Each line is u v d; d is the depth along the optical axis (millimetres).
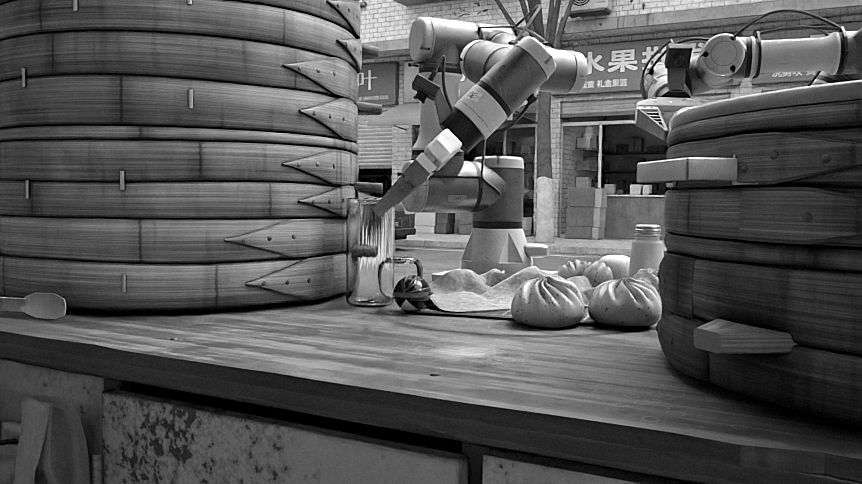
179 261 923
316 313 962
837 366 483
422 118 1293
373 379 616
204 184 925
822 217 483
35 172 930
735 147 545
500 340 793
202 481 722
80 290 918
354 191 1132
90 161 906
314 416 1110
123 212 908
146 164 906
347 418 624
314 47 1011
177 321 888
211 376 667
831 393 486
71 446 803
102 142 904
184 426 730
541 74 1014
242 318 916
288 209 989
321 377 621
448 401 556
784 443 465
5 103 956
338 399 603
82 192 910
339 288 1089
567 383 611
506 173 1323
